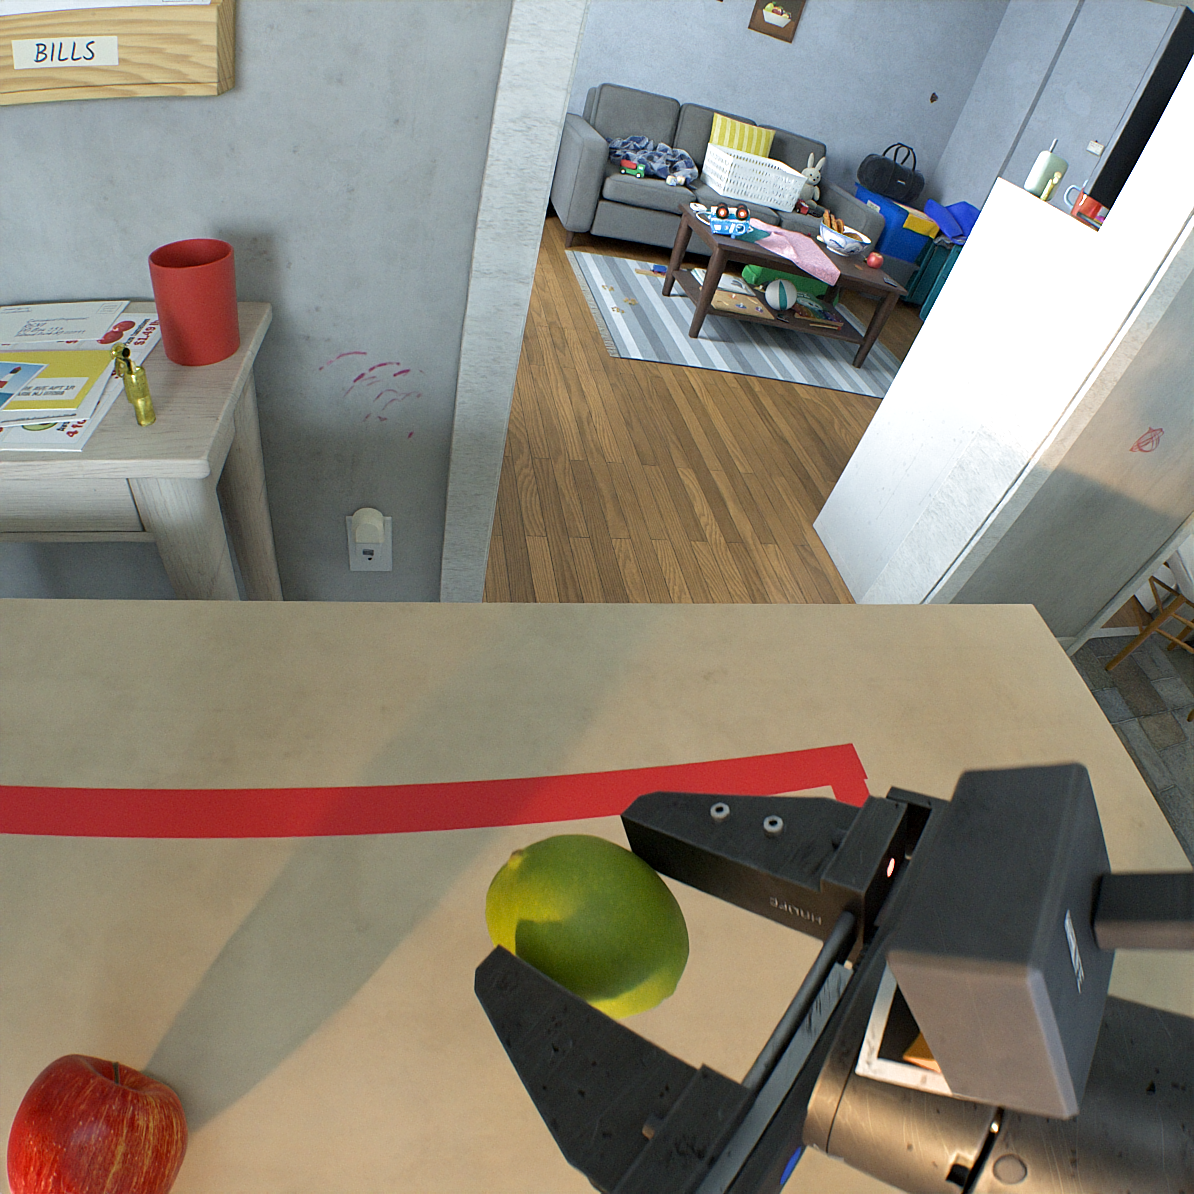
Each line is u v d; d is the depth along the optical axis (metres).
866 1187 0.272
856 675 0.537
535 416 2.043
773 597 1.725
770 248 2.524
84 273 0.575
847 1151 0.108
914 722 0.516
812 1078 0.120
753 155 3.343
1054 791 0.088
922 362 1.509
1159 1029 0.092
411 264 0.680
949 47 3.254
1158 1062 0.085
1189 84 0.700
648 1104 0.124
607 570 1.646
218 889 0.311
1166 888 0.076
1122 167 0.977
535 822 0.388
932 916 0.082
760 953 0.360
